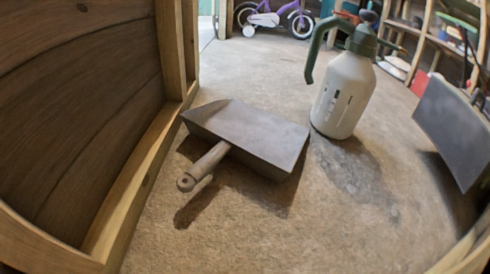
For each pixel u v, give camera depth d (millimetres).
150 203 252
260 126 413
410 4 714
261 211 246
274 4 1699
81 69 155
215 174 305
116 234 169
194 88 512
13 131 80
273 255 190
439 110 215
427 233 135
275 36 1561
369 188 258
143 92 304
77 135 160
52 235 107
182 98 411
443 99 199
